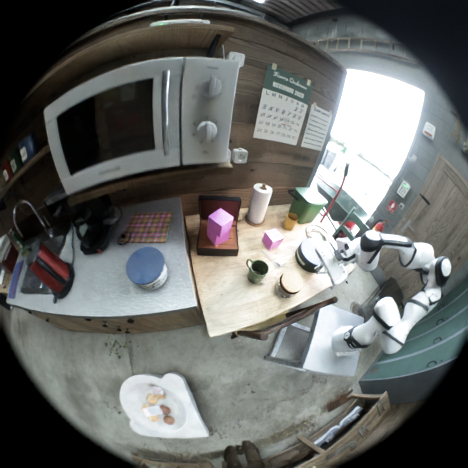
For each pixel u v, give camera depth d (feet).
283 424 1.383
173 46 0.568
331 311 2.109
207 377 2.507
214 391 2.230
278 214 3.305
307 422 1.282
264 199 2.479
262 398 2.139
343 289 4.725
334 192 6.705
